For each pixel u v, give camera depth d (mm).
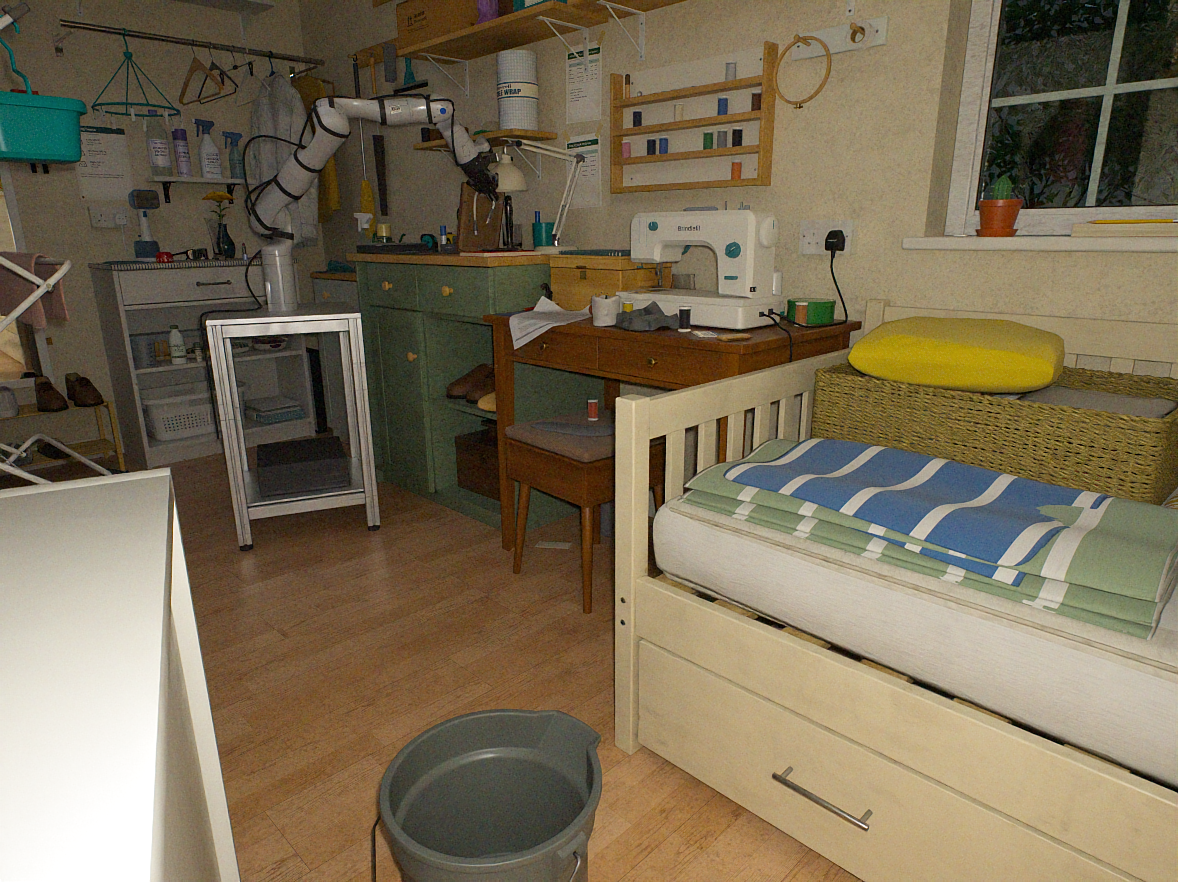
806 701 1121
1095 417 1185
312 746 1468
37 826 279
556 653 1782
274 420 3584
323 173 3461
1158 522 1022
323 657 1775
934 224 1828
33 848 269
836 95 1878
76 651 396
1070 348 1582
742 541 1194
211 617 1966
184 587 715
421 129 2846
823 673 1089
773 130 2012
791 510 1149
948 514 1045
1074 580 896
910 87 1752
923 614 992
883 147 1822
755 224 1712
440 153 3077
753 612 1211
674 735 1340
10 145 1330
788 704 1146
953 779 978
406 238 3381
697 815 1285
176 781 540
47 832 276
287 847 1228
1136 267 1518
